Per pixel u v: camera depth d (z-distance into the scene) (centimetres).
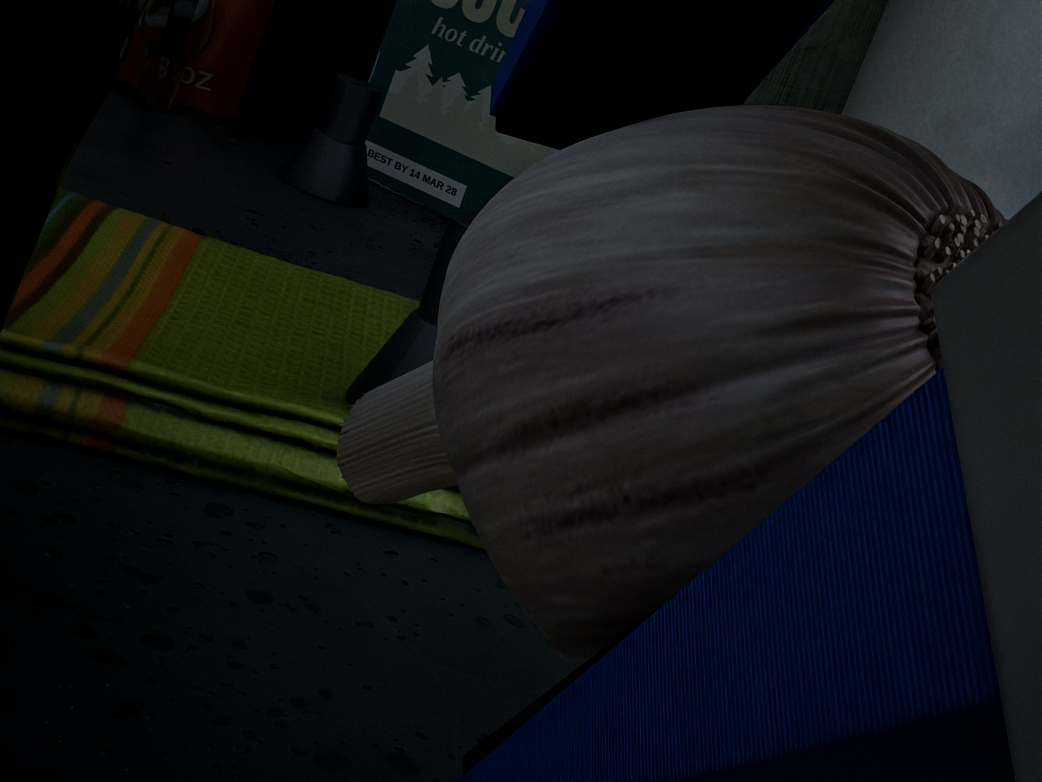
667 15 11.0
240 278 40.8
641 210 9.4
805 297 8.7
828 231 9.0
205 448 30.2
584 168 10.1
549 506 8.9
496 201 10.5
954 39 50.5
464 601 30.0
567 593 9.0
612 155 10.1
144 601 25.3
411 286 51.8
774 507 8.4
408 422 13.1
